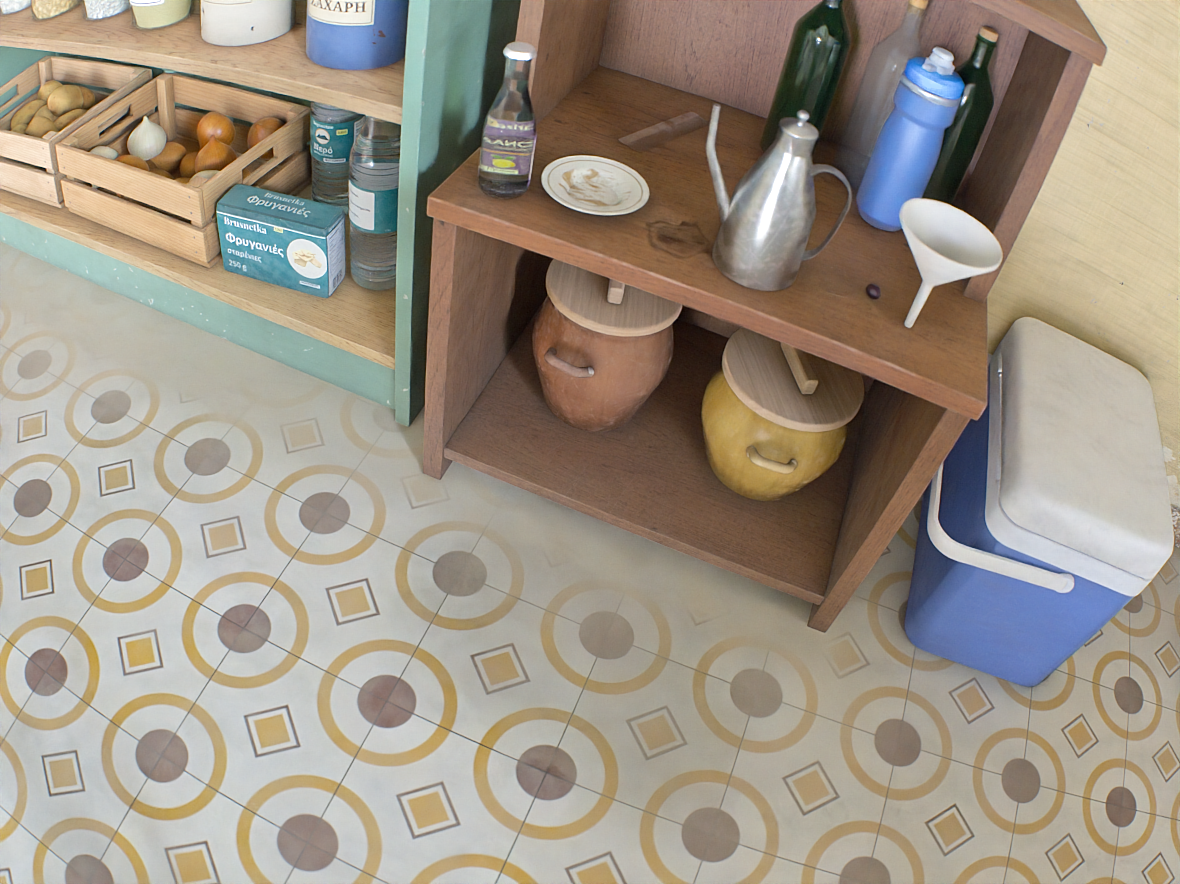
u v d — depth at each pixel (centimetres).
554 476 116.4
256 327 127.8
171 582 102.9
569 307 106.8
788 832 93.8
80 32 101.4
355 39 93.2
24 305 131.0
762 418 106.5
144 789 83.9
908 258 95.6
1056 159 103.1
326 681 98.4
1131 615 122.4
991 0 68.8
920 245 75.6
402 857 85.7
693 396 130.6
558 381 114.0
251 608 102.9
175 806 83.6
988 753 103.4
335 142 127.8
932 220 82.2
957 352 85.2
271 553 108.8
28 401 117.4
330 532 112.5
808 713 105.1
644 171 98.3
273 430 122.2
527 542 116.5
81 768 83.2
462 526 116.6
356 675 99.7
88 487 109.7
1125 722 108.2
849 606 117.1
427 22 82.3
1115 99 93.2
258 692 95.6
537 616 109.2
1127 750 104.7
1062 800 98.8
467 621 107.1
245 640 99.8
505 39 103.4
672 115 109.3
